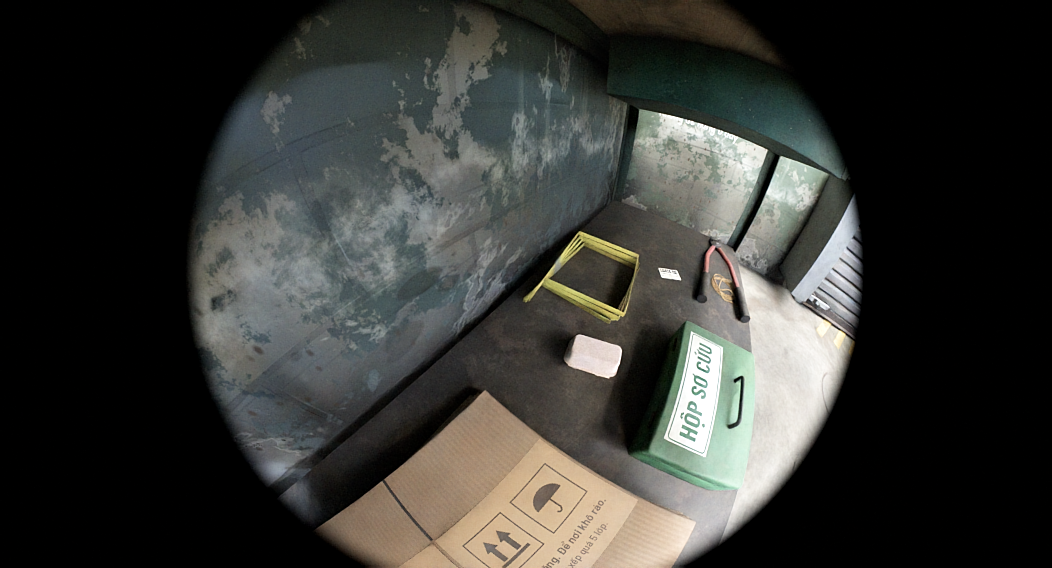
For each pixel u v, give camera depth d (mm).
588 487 188
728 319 422
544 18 208
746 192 737
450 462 215
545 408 315
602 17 211
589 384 344
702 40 176
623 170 867
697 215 999
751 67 152
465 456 224
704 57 202
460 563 103
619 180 906
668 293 506
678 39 211
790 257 642
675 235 739
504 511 167
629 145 784
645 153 1019
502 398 329
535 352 399
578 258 621
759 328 580
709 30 137
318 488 147
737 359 268
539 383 350
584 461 243
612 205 925
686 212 1037
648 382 335
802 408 278
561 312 473
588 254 636
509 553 120
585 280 550
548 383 350
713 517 118
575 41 285
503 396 332
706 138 752
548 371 368
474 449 233
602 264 600
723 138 690
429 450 225
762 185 488
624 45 279
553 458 224
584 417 299
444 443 236
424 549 111
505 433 253
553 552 120
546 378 357
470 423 262
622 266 593
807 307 603
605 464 236
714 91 232
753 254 842
